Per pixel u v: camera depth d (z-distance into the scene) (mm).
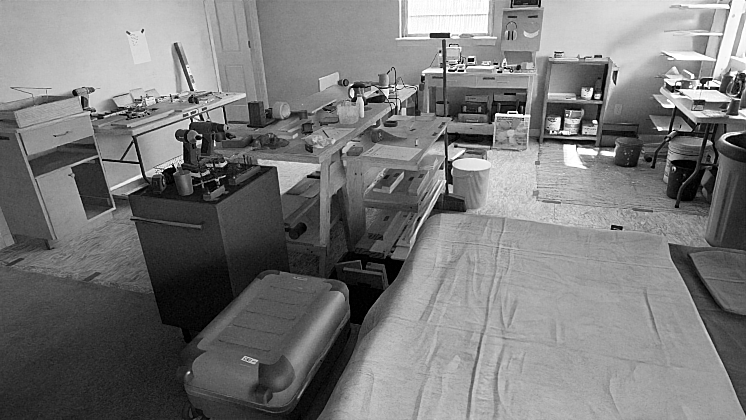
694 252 1765
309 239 2694
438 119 3203
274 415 1247
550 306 1466
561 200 3869
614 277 1602
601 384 1166
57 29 3634
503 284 1580
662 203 3751
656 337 1316
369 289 2317
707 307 1461
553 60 5001
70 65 3766
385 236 2662
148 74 4528
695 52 4667
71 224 3403
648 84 5055
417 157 2459
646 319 1390
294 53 6193
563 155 4928
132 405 2027
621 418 1071
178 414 1975
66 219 3361
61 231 3334
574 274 1630
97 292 2843
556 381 1180
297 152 2393
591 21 4986
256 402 1250
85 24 3852
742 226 2886
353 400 1135
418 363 1257
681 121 4825
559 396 1136
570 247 1805
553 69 5289
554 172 4477
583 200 3856
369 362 1251
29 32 3439
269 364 1244
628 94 5153
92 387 2131
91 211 3703
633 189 4029
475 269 1674
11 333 2507
